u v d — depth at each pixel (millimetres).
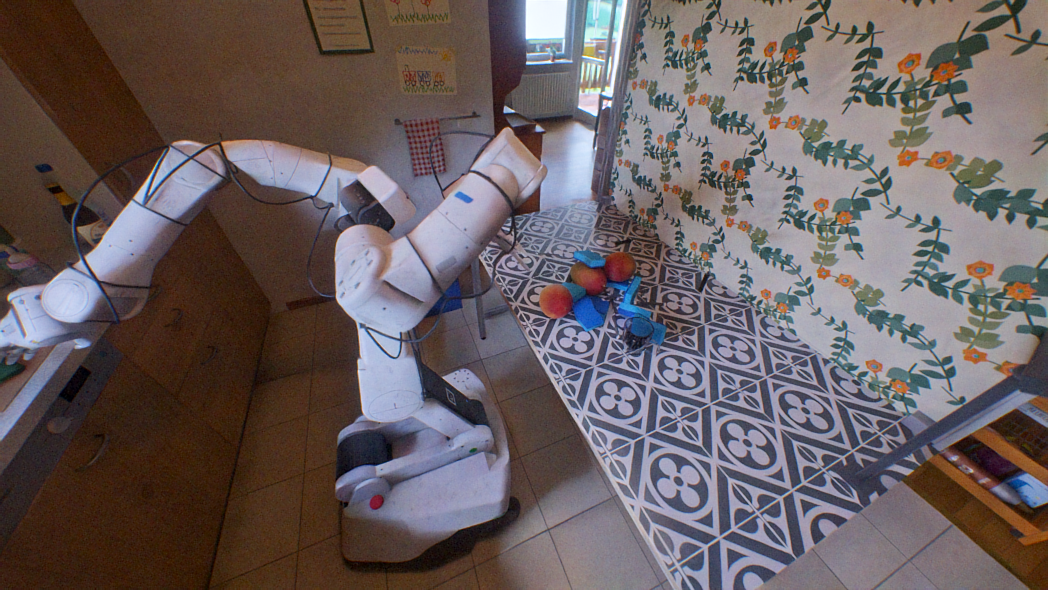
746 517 691
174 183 620
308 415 1686
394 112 1823
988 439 1304
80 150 1089
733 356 1009
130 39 1333
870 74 767
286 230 1970
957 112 669
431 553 1152
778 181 1001
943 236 728
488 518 1129
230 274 1765
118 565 866
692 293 1229
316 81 1623
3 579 657
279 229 1952
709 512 697
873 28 744
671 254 1421
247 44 1462
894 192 780
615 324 1095
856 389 923
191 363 1316
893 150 764
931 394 811
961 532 1321
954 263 723
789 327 1082
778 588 1191
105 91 1245
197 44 1408
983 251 683
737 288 1218
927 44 681
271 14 1437
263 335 1943
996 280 678
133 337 1087
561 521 1343
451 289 2150
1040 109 586
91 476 858
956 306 737
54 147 1062
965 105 658
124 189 1211
